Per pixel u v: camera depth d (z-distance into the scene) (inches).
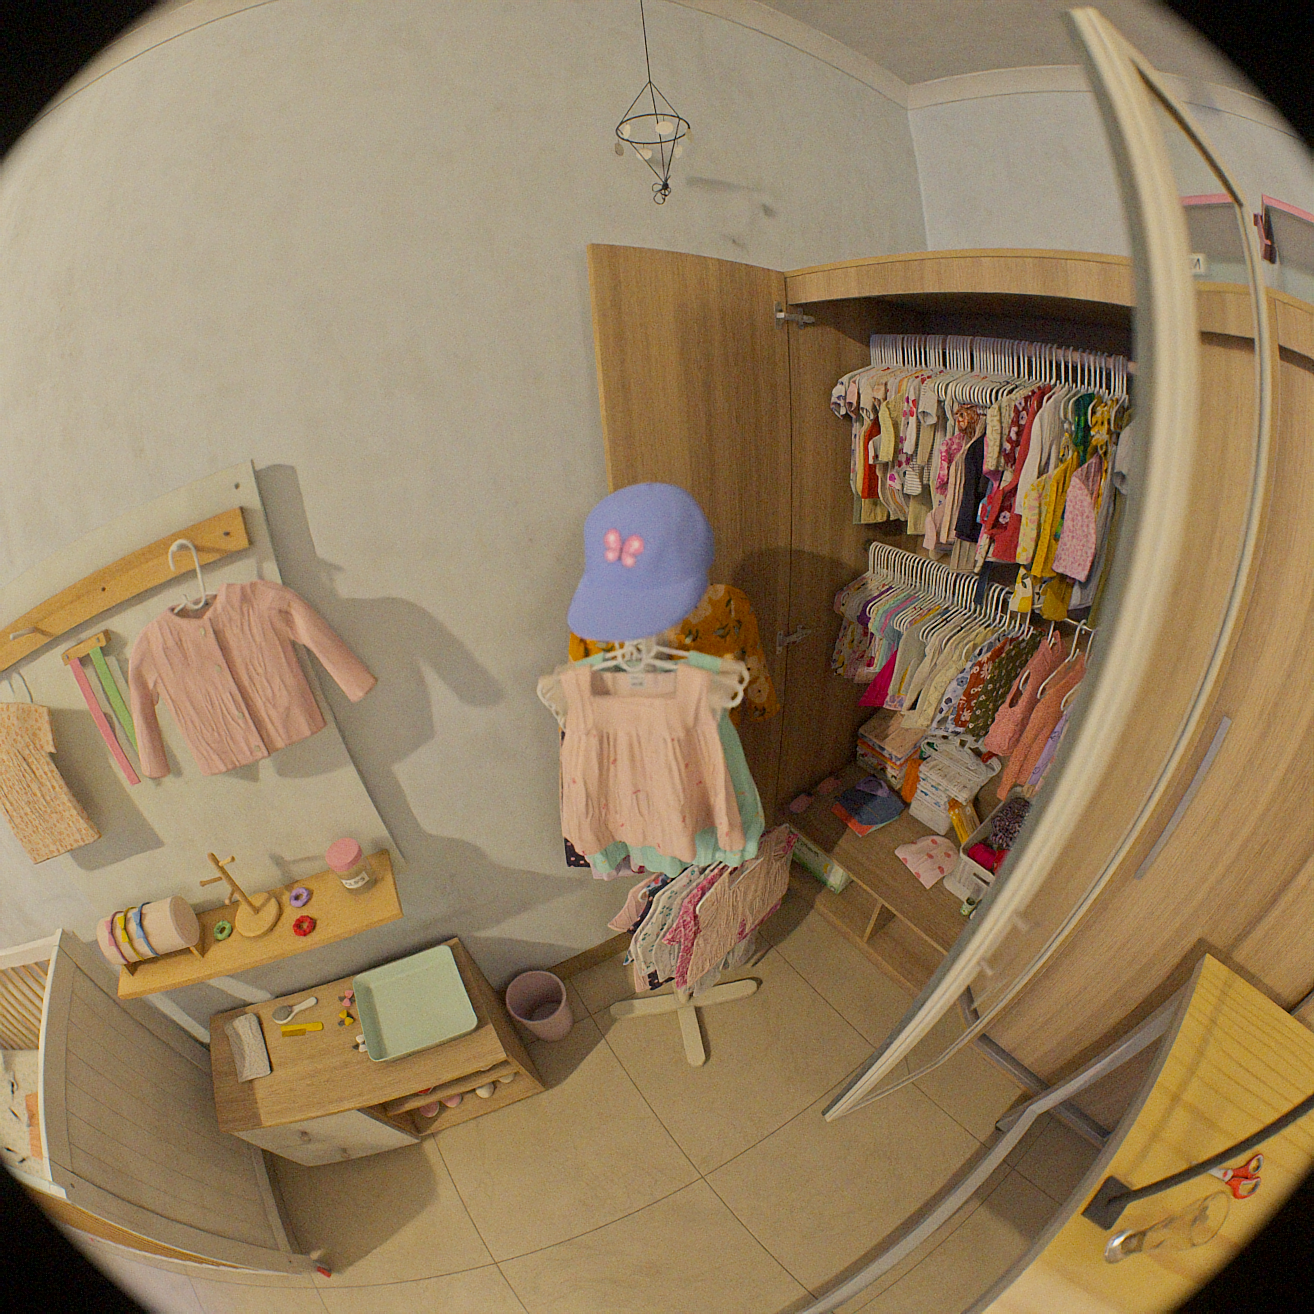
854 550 50.90
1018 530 32.56
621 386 29.97
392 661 31.96
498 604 34.70
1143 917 22.85
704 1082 43.25
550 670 38.97
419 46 13.17
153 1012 23.77
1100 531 26.83
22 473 11.64
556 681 27.08
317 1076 27.92
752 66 23.49
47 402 11.35
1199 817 18.94
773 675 50.91
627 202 26.65
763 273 32.66
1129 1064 21.93
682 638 33.72
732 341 33.58
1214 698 16.69
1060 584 30.66
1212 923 17.24
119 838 21.53
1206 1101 7.52
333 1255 18.50
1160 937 21.30
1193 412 6.77
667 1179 33.36
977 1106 33.91
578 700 27.22
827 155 31.13
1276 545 12.09
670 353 31.05
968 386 30.91
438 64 14.85
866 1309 16.02
